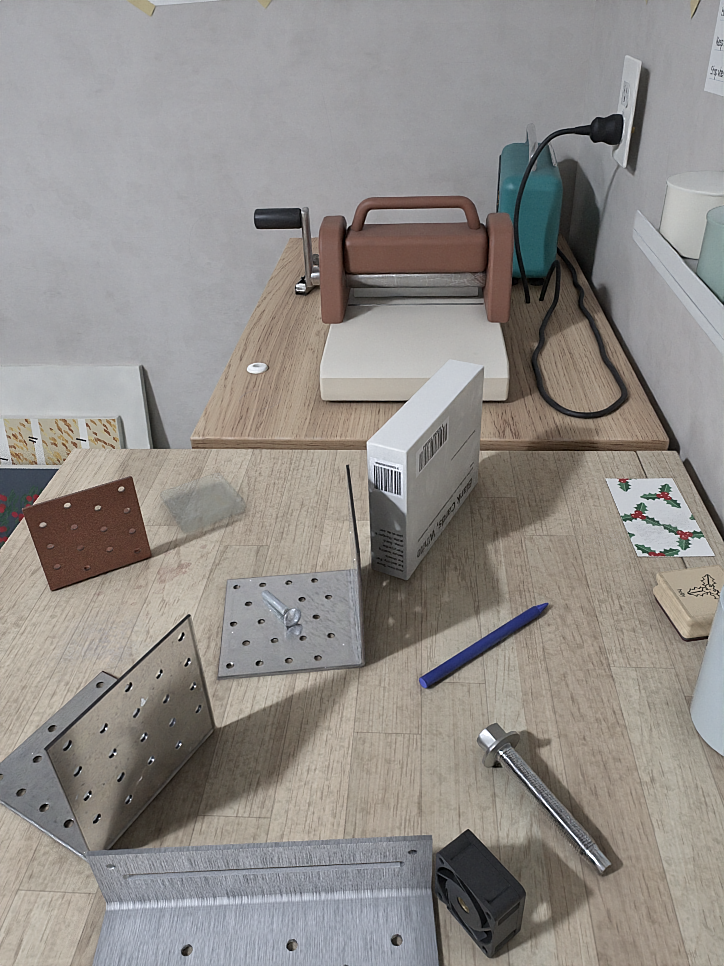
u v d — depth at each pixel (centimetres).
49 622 56.0
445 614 55.3
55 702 49.8
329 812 42.6
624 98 90.7
